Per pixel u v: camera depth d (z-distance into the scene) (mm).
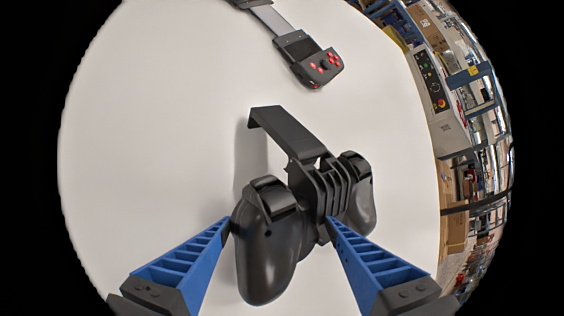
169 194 150
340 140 271
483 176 2431
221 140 185
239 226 128
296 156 155
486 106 1163
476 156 1607
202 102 182
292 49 251
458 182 3499
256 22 245
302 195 154
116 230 116
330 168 162
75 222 88
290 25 268
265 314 163
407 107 448
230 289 155
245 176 190
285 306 176
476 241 6358
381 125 343
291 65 242
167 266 78
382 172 310
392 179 324
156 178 147
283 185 141
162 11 171
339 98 293
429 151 476
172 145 160
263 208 124
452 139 1302
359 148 290
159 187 146
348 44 363
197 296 72
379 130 335
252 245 123
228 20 220
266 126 176
